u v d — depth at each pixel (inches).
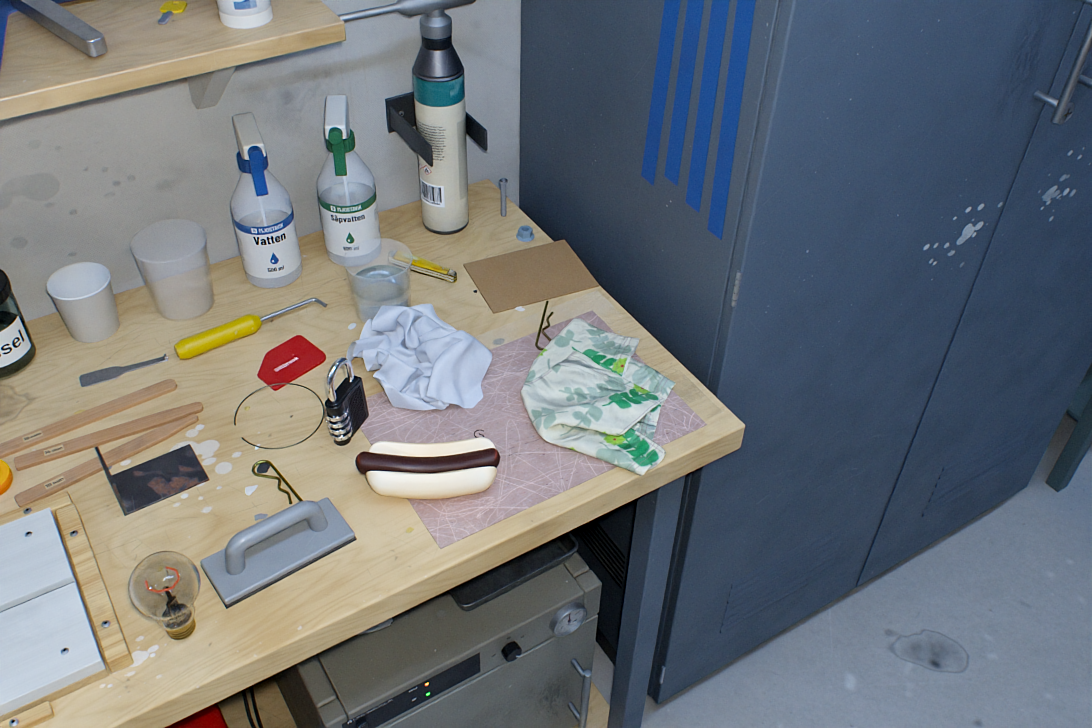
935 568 83.79
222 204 52.20
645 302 53.92
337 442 44.27
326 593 38.86
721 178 44.63
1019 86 49.04
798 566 70.25
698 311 49.87
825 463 62.69
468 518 41.60
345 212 51.32
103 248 50.13
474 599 55.90
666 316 52.59
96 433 44.33
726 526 60.50
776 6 38.26
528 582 56.87
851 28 40.01
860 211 48.09
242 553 38.34
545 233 56.52
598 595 57.59
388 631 54.37
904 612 80.59
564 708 64.21
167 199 50.40
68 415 45.41
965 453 74.63
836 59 40.64
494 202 58.58
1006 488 84.61
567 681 62.10
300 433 44.93
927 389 64.28
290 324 50.31
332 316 50.83
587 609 57.89
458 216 55.51
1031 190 55.96
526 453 44.30
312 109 51.73
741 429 45.96
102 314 48.20
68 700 35.40
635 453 43.83
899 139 46.29
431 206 54.93
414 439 44.75
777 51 39.08
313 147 53.07
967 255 56.47
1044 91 50.54
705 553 61.15
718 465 55.47
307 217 55.45
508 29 55.19
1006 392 71.80
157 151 48.65
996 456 78.47
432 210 55.08
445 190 54.08
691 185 46.71
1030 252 60.51
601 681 75.55
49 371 47.46
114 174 48.19
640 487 44.21
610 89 49.79
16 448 43.60
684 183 47.20
